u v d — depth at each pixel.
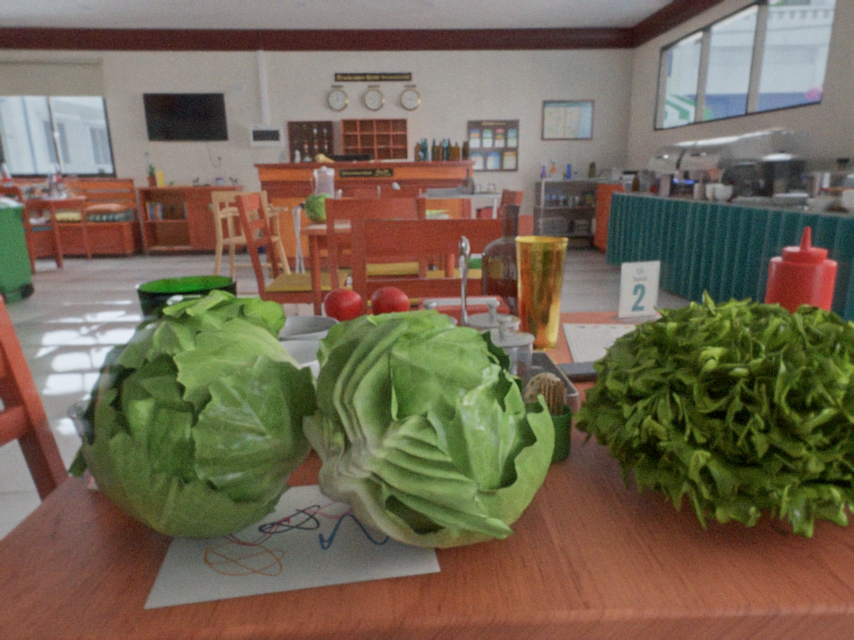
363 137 7.596
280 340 0.590
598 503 0.463
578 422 0.499
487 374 0.392
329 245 2.467
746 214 3.753
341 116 7.534
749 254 3.699
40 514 0.461
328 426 0.359
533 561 0.396
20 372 0.894
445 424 0.348
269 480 0.411
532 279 0.827
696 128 5.957
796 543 0.413
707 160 4.674
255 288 5.376
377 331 0.371
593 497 0.471
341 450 0.350
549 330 0.848
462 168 5.676
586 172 7.827
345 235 2.458
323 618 0.348
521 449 0.371
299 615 0.351
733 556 0.399
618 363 0.514
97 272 6.363
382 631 0.344
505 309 0.847
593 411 0.514
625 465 0.462
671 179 5.102
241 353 0.408
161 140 7.438
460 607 0.355
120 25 6.992
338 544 0.415
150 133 7.413
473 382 0.354
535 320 0.843
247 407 0.382
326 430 0.363
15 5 6.185
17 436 0.884
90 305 4.761
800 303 0.585
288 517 0.448
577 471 0.512
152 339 0.394
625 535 0.422
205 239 7.493
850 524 0.434
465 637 0.347
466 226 1.353
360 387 0.346
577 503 0.463
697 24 5.910
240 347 0.411
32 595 0.373
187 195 7.357
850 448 0.400
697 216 4.341
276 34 7.241
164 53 7.282
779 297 0.597
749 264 3.708
